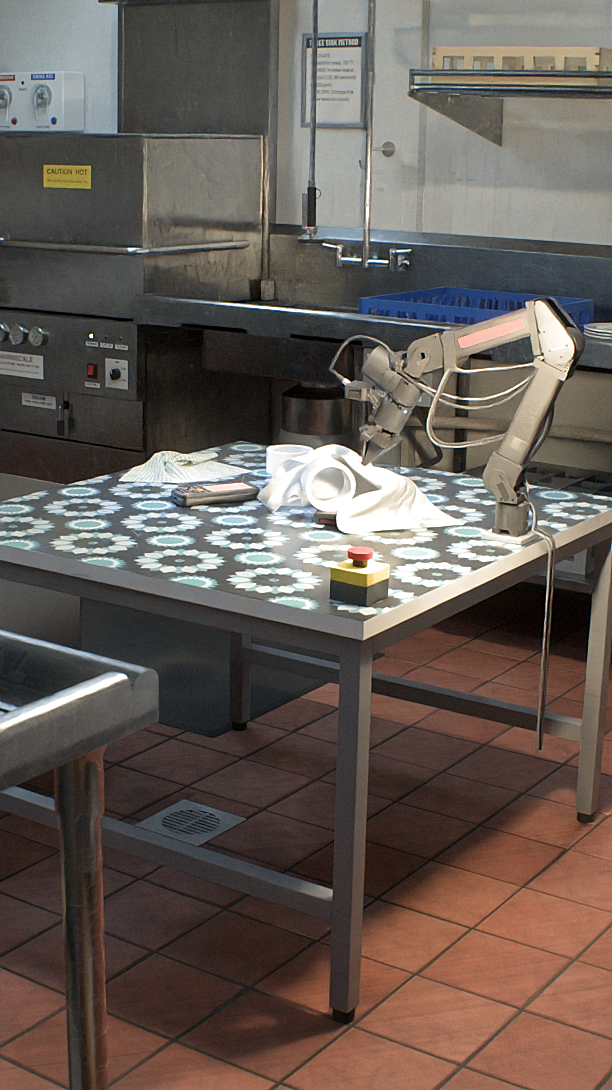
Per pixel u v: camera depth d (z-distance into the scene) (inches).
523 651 176.60
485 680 166.97
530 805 135.93
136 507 120.35
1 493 148.00
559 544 115.71
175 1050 98.11
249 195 204.51
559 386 108.98
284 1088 94.26
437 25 190.93
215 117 208.96
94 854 58.64
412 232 197.68
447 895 119.35
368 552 96.73
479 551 109.58
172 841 108.00
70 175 193.11
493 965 109.12
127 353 190.99
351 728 96.11
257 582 101.11
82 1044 60.56
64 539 110.69
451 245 193.51
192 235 196.23
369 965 108.94
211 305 181.38
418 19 192.21
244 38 203.69
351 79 199.05
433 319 178.31
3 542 109.60
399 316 183.41
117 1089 93.73
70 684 59.39
